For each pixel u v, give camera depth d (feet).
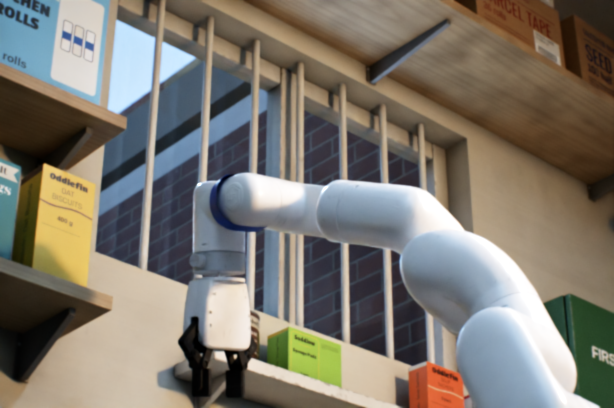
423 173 10.066
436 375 8.673
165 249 17.394
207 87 8.815
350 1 9.255
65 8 7.338
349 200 5.728
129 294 7.584
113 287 7.524
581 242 11.046
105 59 8.151
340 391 7.894
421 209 5.549
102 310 6.700
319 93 9.818
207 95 8.785
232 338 6.239
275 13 9.378
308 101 9.760
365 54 9.808
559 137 10.797
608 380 9.651
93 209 7.641
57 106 7.030
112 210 18.850
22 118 7.131
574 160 11.112
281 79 9.581
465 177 10.329
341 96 9.758
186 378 7.586
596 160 11.110
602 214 11.451
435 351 9.717
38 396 6.900
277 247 8.923
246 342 6.320
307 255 15.022
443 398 8.637
